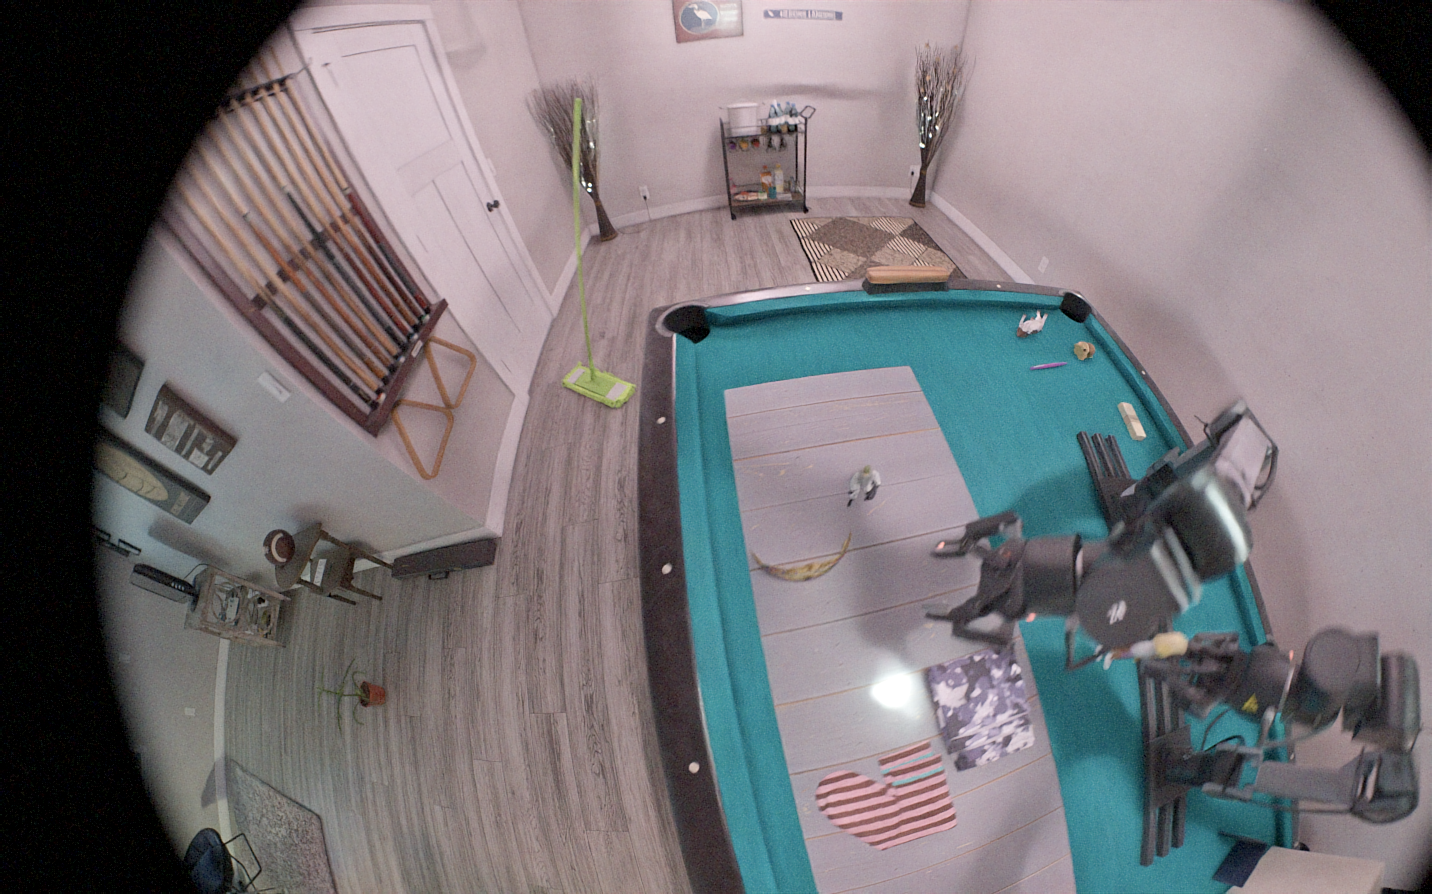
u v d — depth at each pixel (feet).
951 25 4.242
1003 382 2.541
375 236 1.721
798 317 2.779
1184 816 1.136
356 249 1.529
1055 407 2.463
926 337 2.717
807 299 2.688
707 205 8.829
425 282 2.824
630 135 6.256
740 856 1.215
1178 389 4.259
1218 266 2.756
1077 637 1.751
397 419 2.544
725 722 1.480
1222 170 1.887
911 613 1.827
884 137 7.606
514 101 3.448
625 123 5.901
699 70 5.124
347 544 3.363
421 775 2.878
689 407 2.200
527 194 4.927
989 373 2.574
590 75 4.371
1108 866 1.140
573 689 3.722
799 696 1.653
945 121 6.665
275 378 1.059
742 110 5.809
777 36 4.607
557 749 3.389
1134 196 3.581
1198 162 2.163
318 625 3.486
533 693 3.650
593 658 3.900
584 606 4.161
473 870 2.418
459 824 2.694
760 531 2.005
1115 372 2.724
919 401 2.416
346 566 3.147
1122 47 1.847
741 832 1.267
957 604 1.845
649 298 6.786
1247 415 0.761
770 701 1.642
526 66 3.274
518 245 4.903
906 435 2.290
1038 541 0.957
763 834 1.363
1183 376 4.090
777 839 1.353
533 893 2.466
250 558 2.276
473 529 4.142
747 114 5.940
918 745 1.543
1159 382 4.615
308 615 3.517
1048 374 2.620
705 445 2.239
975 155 6.821
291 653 3.069
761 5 3.762
